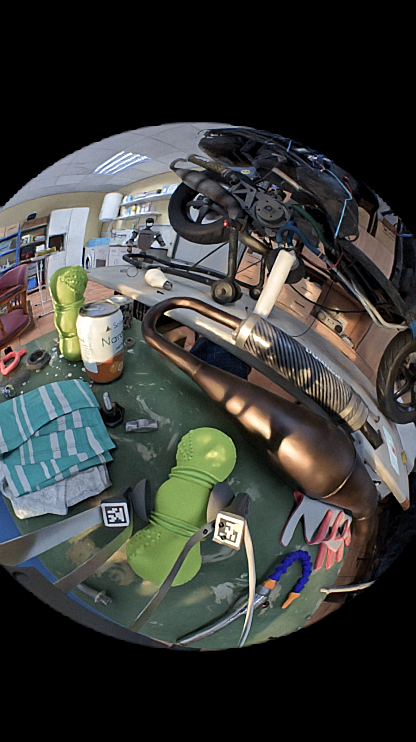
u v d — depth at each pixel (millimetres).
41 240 1231
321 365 185
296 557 91
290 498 173
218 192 272
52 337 266
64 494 99
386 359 314
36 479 89
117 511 80
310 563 84
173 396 251
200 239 522
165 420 219
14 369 179
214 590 74
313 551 106
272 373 293
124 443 180
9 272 373
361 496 108
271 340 205
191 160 171
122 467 159
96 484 118
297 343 200
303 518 143
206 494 113
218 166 174
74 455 126
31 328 1222
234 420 188
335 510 136
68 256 2118
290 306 1276
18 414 107
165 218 1688
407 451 330
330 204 115
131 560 66
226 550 116
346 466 118
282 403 169
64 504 93
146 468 167
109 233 2402
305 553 98
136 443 185
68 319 176
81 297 181
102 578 58
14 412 106
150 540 81
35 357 209
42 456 106
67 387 173
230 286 418
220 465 137
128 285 421
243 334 220
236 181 212
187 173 230
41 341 248
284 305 1308
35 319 1355
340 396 172
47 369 210
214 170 198
